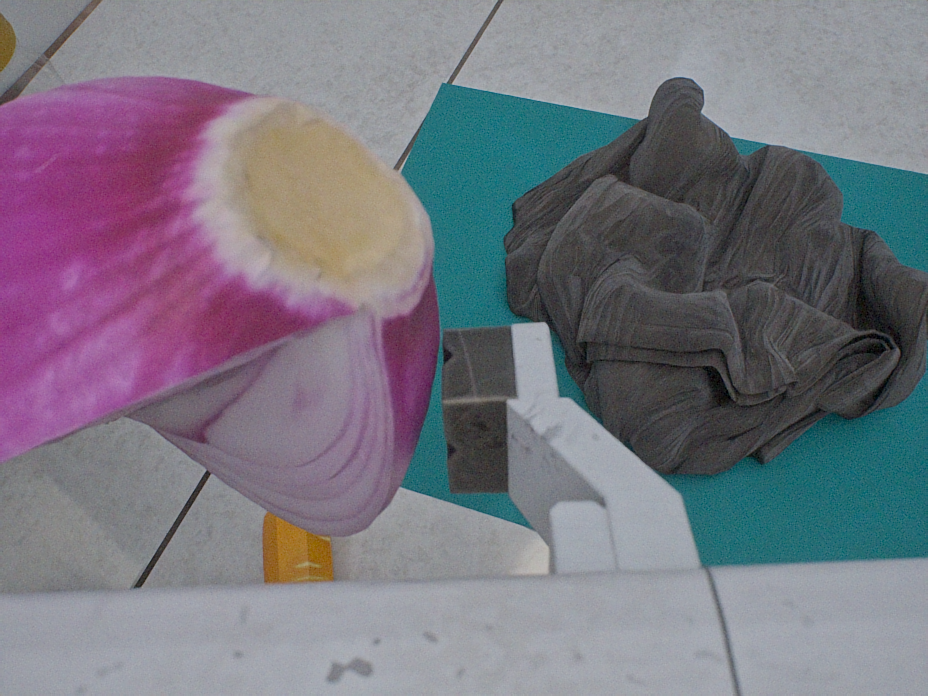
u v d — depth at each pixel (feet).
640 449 1.064
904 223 1.280
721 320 1.016
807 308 1.074
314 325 0.240
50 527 1.190
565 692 0.189
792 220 1.175
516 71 1.511
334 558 1.128
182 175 0.224
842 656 0.192
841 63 1.443
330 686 0.192
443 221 1.369
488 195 1.384
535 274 1.245
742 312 1.093
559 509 0.263
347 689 0.192
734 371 1.005
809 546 1.071
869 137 1.364
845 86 1.418
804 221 1.136
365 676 0.194
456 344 0.341
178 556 1.151
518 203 1.341
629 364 1.058
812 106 1.405
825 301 1.137
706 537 1.090
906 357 0.997
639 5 1.557
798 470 1.119
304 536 1.051
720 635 0.198
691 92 1.187
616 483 0.271
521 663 0.195
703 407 1.051
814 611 0.203
